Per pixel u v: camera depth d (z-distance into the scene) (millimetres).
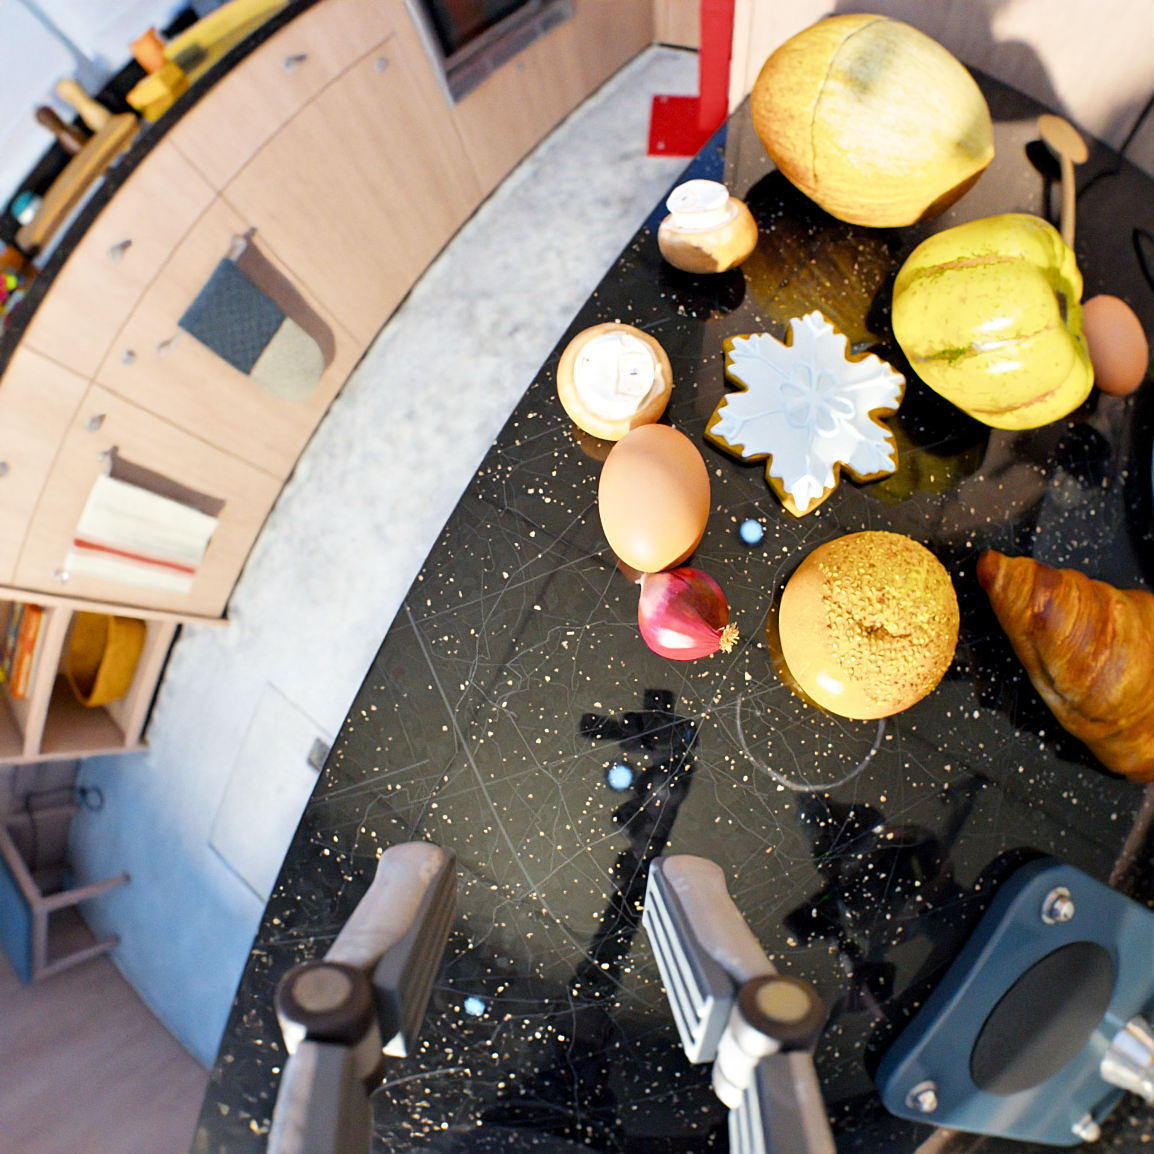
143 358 689
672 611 164
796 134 160
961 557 182
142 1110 743
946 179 139
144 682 1159
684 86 1342
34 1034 674
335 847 203
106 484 698
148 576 883
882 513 190
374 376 1296
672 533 164
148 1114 746
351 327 1165
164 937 1164
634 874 184
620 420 191
